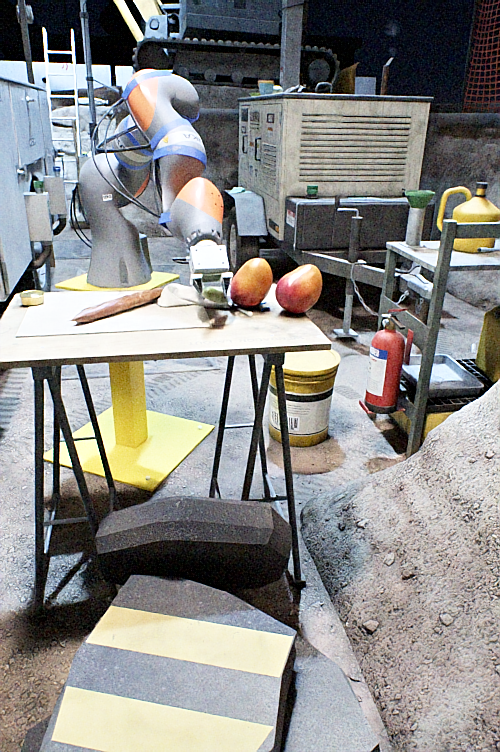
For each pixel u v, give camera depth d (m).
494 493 1.373
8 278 2.657
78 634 1.552
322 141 3.746
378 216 3.682
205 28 6.549
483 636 1.243
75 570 1.768
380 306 2.480
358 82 13.517
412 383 2.397
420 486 1.608
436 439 1.630
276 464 2.326
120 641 1.175
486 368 2.473
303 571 1.784
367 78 13.552
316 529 1.878
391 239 3.766
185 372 3.134
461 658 1.255
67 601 1.656
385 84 4.050
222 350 1.316
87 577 1.743
